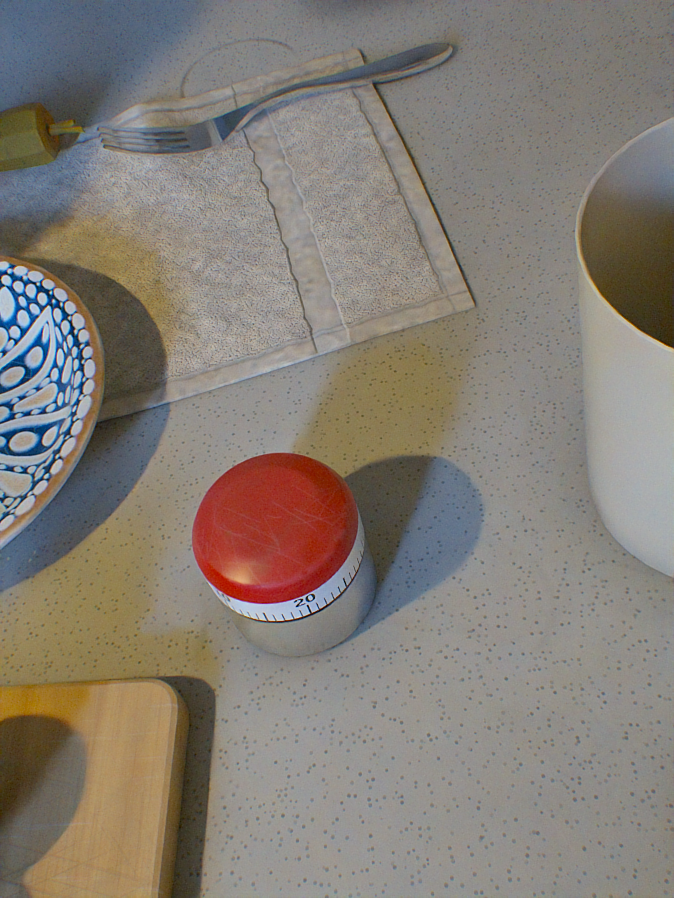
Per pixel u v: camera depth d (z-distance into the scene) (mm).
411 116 580
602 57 580
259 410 484
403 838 366
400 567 426
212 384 494
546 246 509
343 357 493
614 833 355
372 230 532
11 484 473
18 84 662
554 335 478
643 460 347
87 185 591
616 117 551
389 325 495
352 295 510
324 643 403
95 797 377
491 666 396
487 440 453
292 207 552
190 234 554
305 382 488
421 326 495
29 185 600
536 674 391
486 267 508
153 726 389
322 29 639
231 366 498
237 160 581
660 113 547
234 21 660
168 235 557
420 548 429
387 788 377
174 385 498
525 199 529
